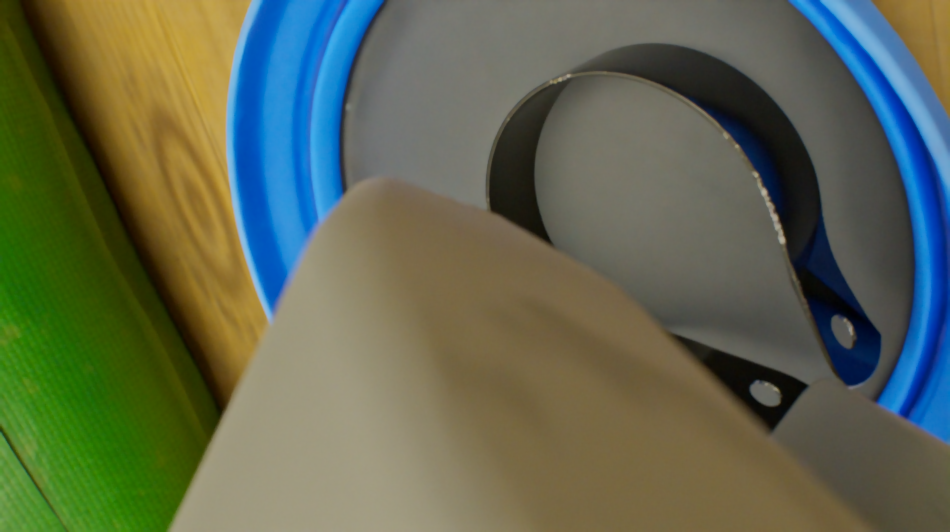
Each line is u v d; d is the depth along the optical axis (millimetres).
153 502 288
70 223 283
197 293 324
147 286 316
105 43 287
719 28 167
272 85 219
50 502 270
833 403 102
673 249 192
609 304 60
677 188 185
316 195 241
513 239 76
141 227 326
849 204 168
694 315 197
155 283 338
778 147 154
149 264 334
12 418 263
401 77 217
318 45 218
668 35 173
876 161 162
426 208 71
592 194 197
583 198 199
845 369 156
